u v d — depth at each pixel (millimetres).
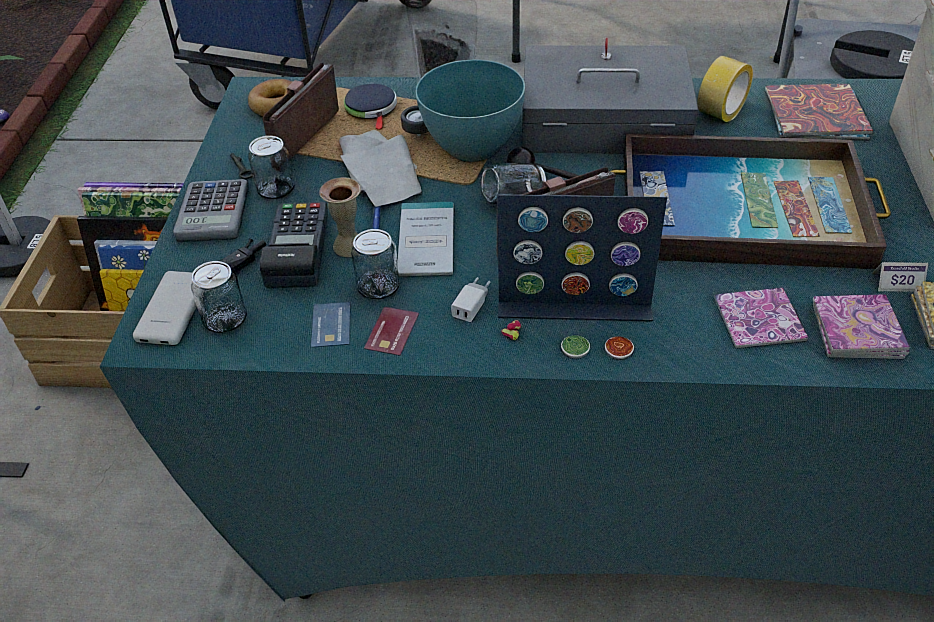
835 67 2296
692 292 1363
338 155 1633
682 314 1332
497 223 1382
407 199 1543
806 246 1365
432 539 1609
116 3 3640
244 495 1532
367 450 1409
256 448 1425
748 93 1729
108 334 2122
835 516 1463
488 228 1483
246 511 1571
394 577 1733
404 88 1786
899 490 1394
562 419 1319
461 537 1598
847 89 1697
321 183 1583
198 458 1456
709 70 1612
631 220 1226
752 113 1682
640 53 1671
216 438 1412
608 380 1250
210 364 1298
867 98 1702
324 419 1357
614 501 1474
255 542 1653
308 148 1651
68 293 2381
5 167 2904
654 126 1562
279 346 1317
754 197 1494
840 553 1554
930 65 1478
